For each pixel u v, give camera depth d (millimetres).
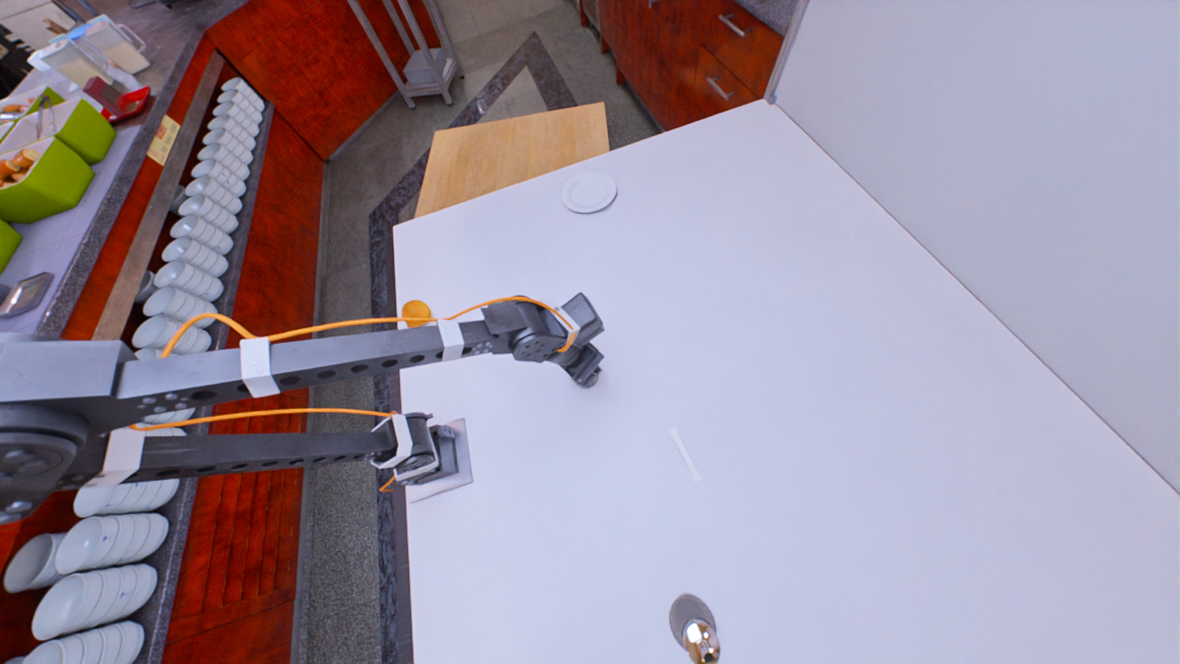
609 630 549
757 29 1110
